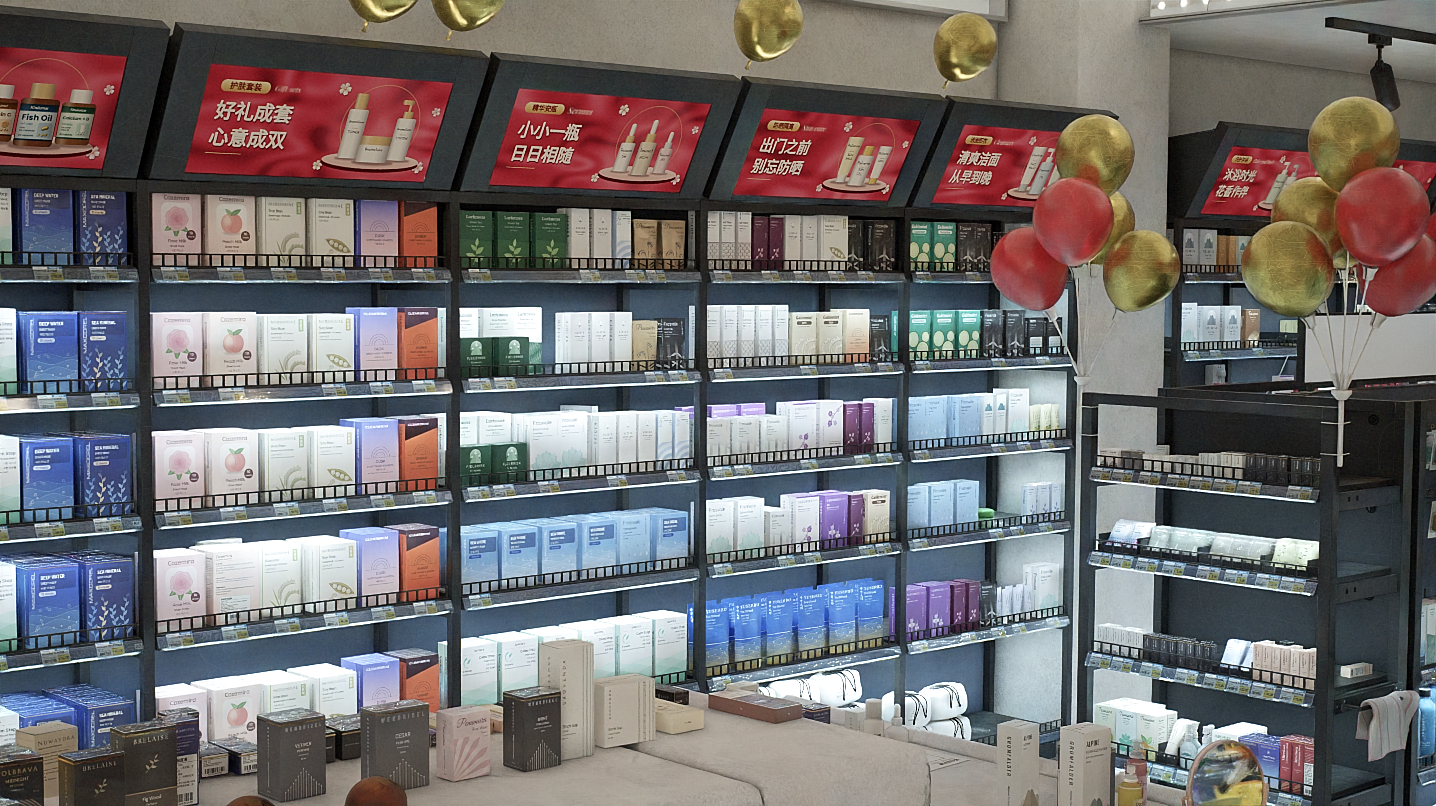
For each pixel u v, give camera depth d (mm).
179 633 4885
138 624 4823
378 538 5292
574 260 5678
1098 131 5494
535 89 5332
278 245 5047
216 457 4959
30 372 4629
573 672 2804
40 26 4389
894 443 6699
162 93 4698
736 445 6142
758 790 2692
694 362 5982
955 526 6855
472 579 5500
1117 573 7501
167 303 5247
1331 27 7206
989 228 6945
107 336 4754
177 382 4858
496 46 5932
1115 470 5544
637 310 6326
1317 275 4876
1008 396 7009
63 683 5110
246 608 5039
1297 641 5575
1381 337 5913
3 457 4594
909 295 6588
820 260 6315
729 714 3101
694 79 5662
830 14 6859
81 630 4726
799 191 6203
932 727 6922
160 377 4827
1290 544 5236
